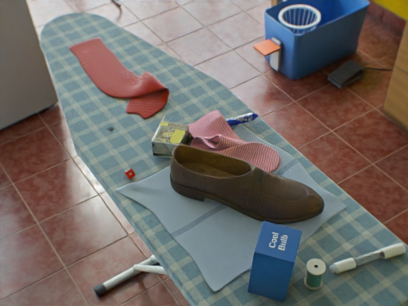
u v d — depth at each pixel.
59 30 1.440
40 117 2.597
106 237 2.130
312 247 0.977
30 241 2.128
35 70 2.469
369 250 0.970
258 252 0.826
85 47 1.383
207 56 2.879
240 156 1.102
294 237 0.846
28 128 2.547
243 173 1.052
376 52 2.852
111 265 2.045
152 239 0.998
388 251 0.947
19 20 2.299
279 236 0.846
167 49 2.927
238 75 2.770
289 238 0.844
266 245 0.834
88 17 1.477
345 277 0.935
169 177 1.097
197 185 1.023
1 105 2.459
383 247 0.974
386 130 2.477
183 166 1.072
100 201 2.250
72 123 1.209
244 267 0.952
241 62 2.839
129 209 1.046
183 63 1.341
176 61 1.347
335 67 2.786
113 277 2.010
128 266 2.040
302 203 0.996
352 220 1.014
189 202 1.052
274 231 0.851
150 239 0.999
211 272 0.947
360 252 0.968
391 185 2.265
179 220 1.024
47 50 1.385
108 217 2.194
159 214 1.035
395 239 0.984
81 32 1.433
